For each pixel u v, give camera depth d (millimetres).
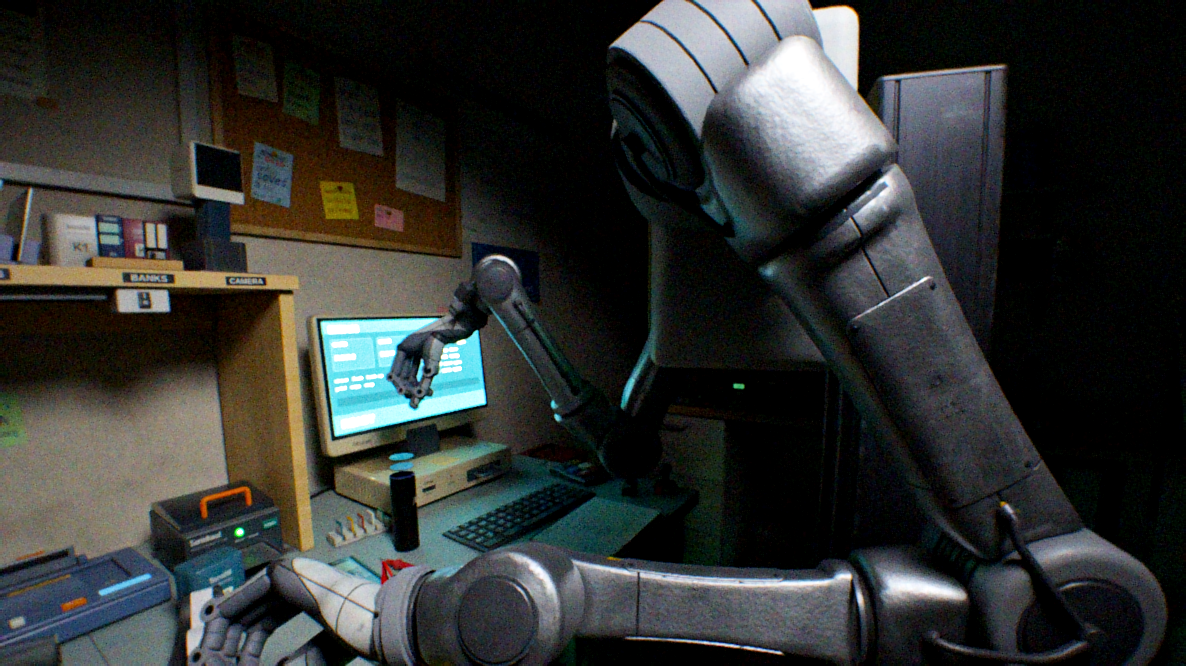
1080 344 1687
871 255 261
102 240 557
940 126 372
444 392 1073
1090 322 1666
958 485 275
